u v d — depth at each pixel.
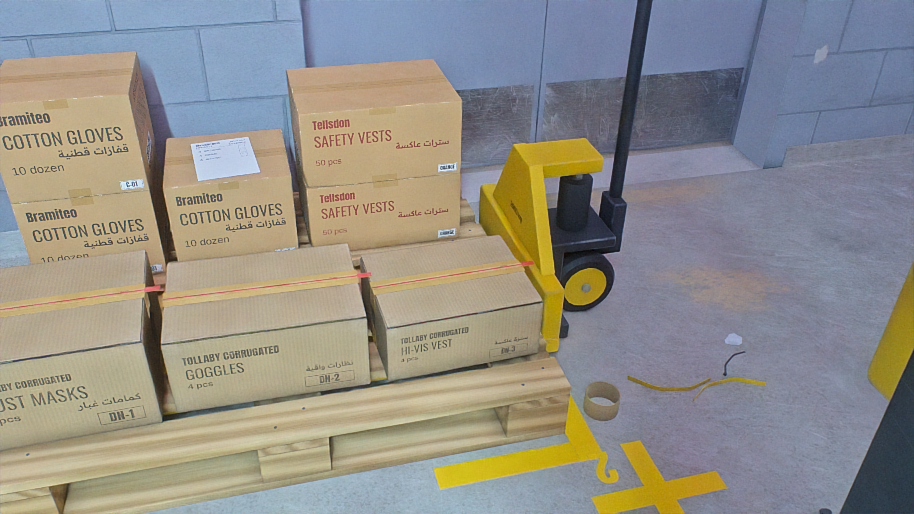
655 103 2.880
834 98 2.794
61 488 1.555
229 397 1.618
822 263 2.383
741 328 2.114
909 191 2.774
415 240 2.148
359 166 1.980
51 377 1.455
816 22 2.600
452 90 2.005
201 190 1.909
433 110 1.949
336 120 1.895
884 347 0.316
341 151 1.944
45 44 2.021
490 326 1.700
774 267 2.358
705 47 2.807
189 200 1.915
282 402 1.641
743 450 1.756
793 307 2.197
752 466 1.718
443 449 1.708
